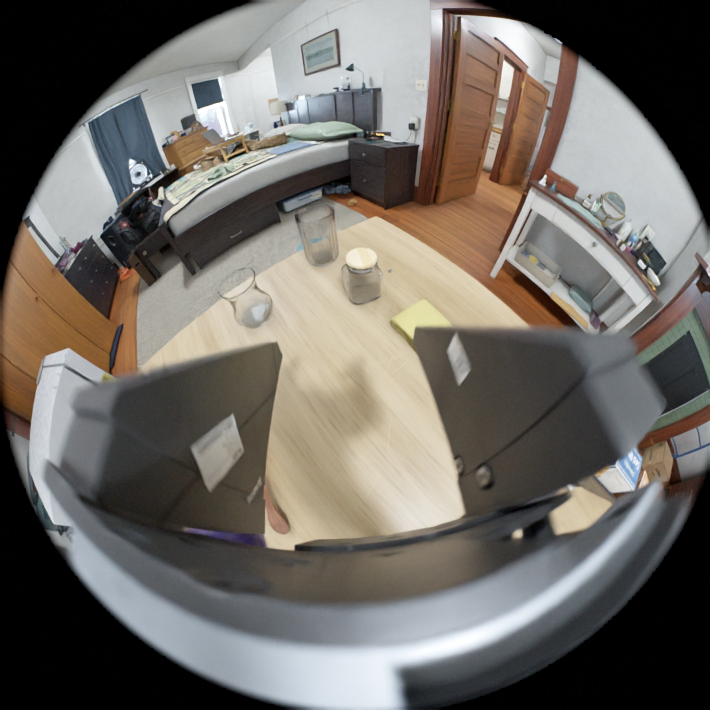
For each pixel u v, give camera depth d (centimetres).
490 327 6.2
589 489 14.2
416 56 60.3
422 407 26.6
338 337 31.5
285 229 170.1
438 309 33.5
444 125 113.3
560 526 16.4
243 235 161.3
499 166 218.0
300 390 28.0
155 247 134.9
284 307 34.5
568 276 112.9
